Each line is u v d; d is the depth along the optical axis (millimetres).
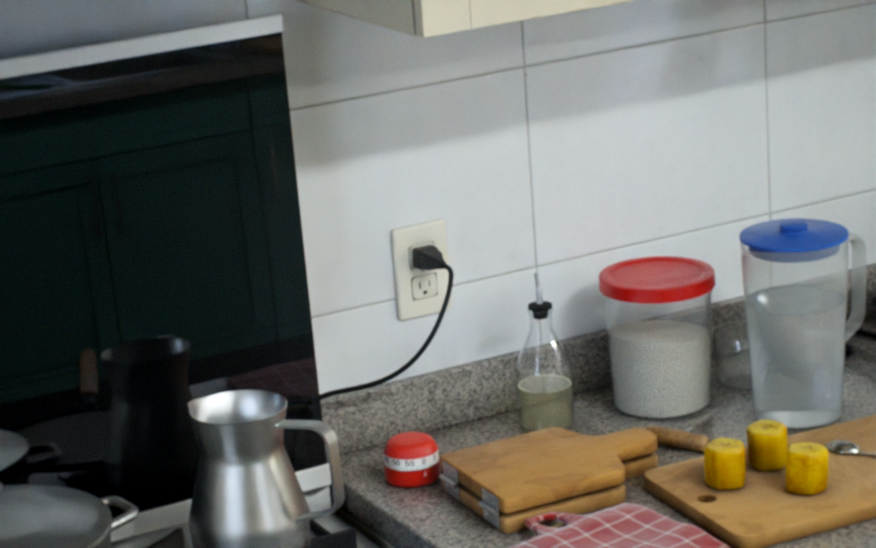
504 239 2823
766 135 2975
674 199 2929
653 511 2488
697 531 2430
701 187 2945
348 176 2701
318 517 2431
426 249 2745
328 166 2685
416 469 2637
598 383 2916
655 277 2789
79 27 2502
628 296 2749
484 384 2835
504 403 2856
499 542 2485
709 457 2524
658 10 2851
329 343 2741
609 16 2819
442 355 2820
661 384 2781
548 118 2812
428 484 2652
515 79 2777
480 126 2769
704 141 2930
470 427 2819
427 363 2813
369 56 2677
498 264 2827
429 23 2336
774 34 2943
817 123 3009
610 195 2882
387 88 2698
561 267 2873
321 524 2666
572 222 2864
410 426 2798
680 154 2918
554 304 2881
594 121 2845
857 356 2965
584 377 2904
